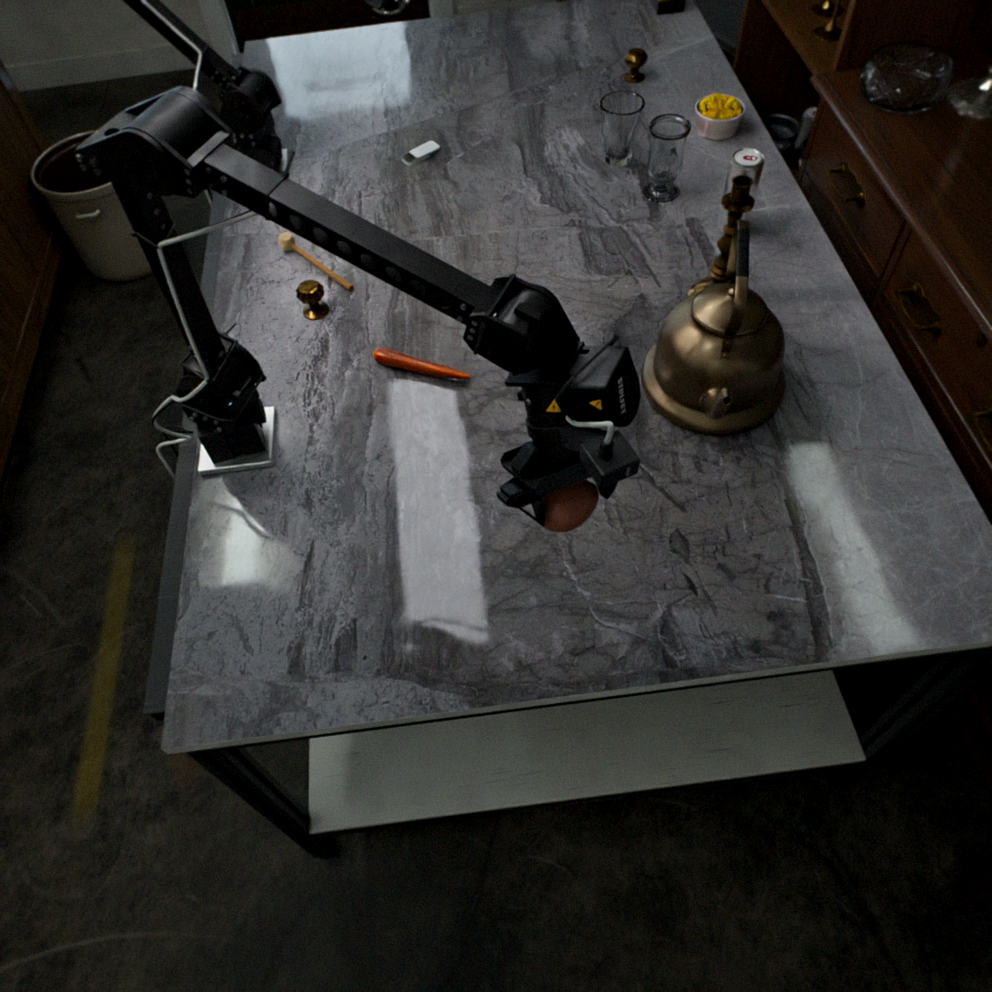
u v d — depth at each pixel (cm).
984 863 156.5
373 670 104.5
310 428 128.8
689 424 121.9
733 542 111.6
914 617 103.4
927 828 160.7
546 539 113.9
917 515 112.0
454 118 177.2
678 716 153.7
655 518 114.7
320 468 124.0
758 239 147.3
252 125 156.6
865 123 145.8
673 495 116.7
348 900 160.6
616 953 152.2
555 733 153.5
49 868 168.1
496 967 152.2
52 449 234.4
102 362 253.8
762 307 114.4
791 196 153.7
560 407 81.3
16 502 224.1
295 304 146.0
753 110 170.9
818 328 133.5
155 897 163.4
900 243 138.9
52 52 345.5
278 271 151.6
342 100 184.7
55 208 253.6
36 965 157.9
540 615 107.3
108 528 216.9
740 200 121.5
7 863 169.2
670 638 104.1
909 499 113.5
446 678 103.1
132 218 90.0
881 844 159.7
